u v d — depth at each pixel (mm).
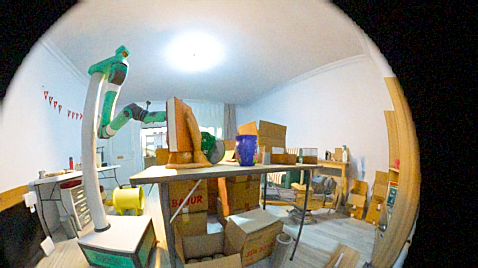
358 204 745
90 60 782
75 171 873
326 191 1069
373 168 640
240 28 791
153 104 3214
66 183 904
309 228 999
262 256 761
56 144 911
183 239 799
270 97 2702
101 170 1464
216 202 1514
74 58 510
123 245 569
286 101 2243
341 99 954
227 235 800
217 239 858
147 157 5104
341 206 1206
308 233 925
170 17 578
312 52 762
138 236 682
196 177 324
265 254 768
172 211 918
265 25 626
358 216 730
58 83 547
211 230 1275
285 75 1715
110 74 499
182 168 453
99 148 2932
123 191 1540
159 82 2196
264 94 2783
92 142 608
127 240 623
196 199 963
